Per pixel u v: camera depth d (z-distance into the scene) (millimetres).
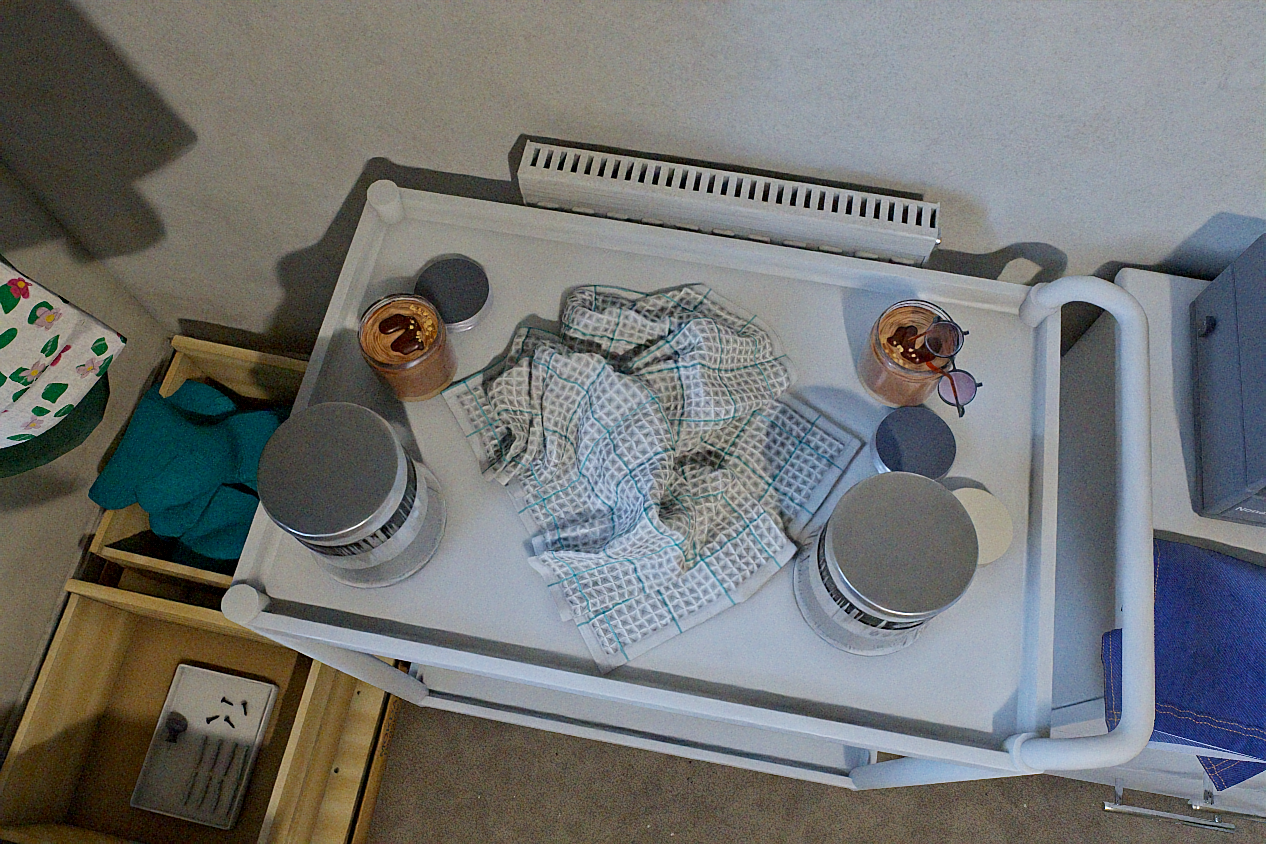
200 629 1392
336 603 753
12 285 391
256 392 1476
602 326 805
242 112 952
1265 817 978
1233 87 694
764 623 747
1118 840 1333
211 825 1274
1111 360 917
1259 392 720
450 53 820
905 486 649
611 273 869
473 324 844
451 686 1295
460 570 763
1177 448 813
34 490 1287
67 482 1354
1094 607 860
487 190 1003
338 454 658
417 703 1270
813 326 847
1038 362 829
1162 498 796
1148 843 1331
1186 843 1330
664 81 804
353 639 721
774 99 800
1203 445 792
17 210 1170
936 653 738
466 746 1385
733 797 1358
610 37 769
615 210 879
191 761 1321
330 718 1285
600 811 1351
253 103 935
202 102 949
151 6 830
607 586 745
